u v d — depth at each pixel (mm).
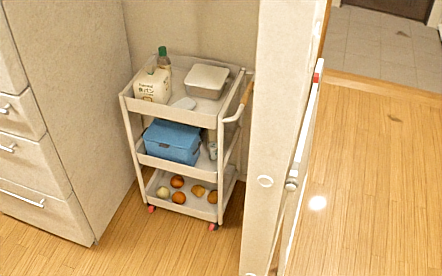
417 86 2783
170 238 1902
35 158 1336
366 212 1999
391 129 2448
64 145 1406
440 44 3246
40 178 1434
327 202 2050
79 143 1504
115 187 1905
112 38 1556
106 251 1844
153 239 1897
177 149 1611
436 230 1904
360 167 2221
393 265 1775
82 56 1385
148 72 1451
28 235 1893
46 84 1224
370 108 2594
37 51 1140
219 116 1373
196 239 1899
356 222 1957
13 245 1846
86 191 1637
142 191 1893
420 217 1966
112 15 1509
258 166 1186
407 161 2251
